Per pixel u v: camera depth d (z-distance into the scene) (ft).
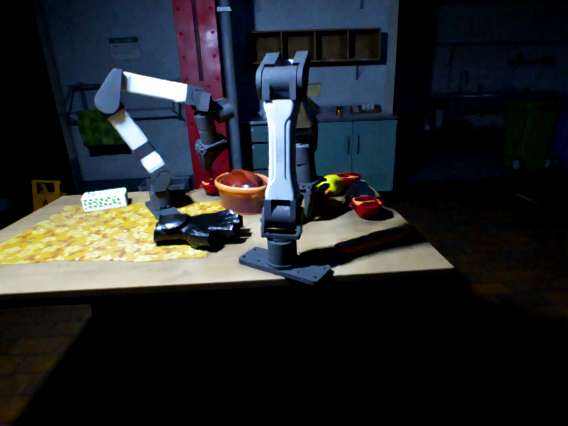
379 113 11.573
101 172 12.822
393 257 2.502
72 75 11.622
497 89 22.628
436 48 22.168
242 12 11.218
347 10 11.337
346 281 2.335
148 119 12.249
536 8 21.600
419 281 2.445
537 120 13.788
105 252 2.752
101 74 11.658
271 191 2.257
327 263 2.460
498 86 23.174
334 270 2.364
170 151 12.680
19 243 2.988
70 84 11.717
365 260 2.478
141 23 11.184
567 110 13.799
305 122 2.773
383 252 2.581
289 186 2.222
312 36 11.023
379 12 11.399
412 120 23.721
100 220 3.453
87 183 12.893
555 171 14.390
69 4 10.890
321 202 3.489
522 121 14.045
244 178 3.452
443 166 15.869
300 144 3.008
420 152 19.051
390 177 11.330
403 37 21.873
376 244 2.635
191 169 12.950
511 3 21.441
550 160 14.304
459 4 21.340
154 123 12.308
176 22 7.895
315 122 2.913
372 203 3.166
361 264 2.426
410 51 22.165
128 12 11.055
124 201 3.804
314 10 11.294
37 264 2.609
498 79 23.014
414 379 2.765
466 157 17.530
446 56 22.365
